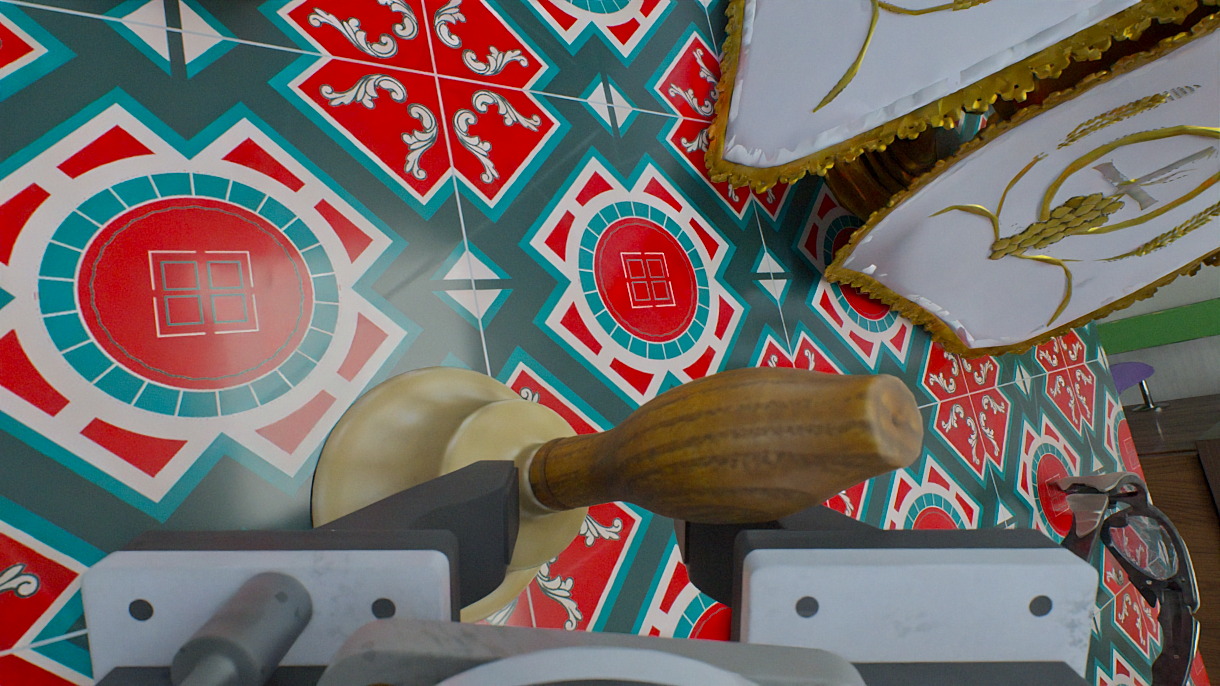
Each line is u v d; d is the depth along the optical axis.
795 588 0.080
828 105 0.275
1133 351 1.073
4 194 0.166
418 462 0.172
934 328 0.400
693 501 0.106
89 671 0.154
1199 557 0.654
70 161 0.176
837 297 0.364
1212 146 0.268
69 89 0.179
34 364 0.162
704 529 0.133
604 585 0.238
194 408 0.179
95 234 0.175
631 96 0.307
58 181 0.173
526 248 0.253
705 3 0.358
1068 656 0.082
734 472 0.098
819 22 0.297
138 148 0.186
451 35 0.256
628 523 0.250
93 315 0.171
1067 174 0.289
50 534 0.156
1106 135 0.270
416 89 0.242
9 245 0.164
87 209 0.175
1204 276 0.994
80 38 0.184
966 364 0.430
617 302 0.273
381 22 0.240
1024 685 0.078
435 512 0.122
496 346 0.236
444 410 0.187
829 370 0.344
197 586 0.079
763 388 0.098
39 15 0.179
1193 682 0.519
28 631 0.150
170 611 0.079
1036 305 0.374
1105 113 0.260
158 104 0.191
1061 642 0.082
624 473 0.119
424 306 0.224
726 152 0.304
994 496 0.411
